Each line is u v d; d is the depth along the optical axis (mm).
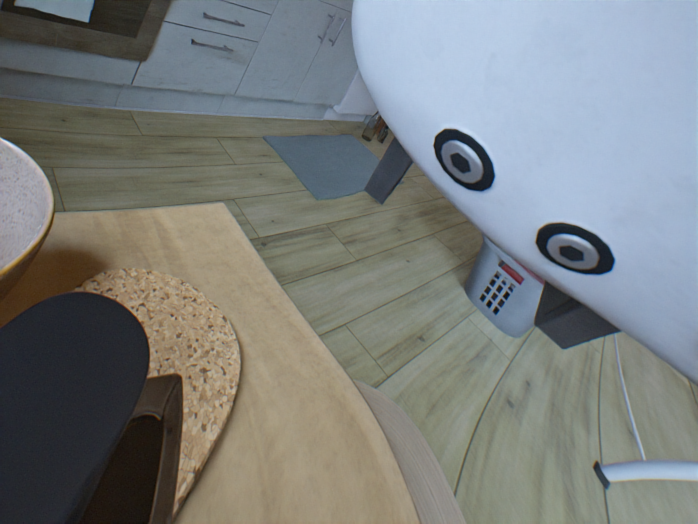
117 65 1572
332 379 216
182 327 200
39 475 67
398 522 187
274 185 1743
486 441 1070
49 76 1482
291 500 172
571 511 1100
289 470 176
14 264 129
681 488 1389
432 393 1092
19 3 1174
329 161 2165
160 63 1685
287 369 210
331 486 180
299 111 2477
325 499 177
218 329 209
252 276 266
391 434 497
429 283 1585
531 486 1070
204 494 162
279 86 2182
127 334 82
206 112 2027
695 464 1134
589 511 1132
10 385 71
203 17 1722
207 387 179
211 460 168
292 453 180
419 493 475
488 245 1539
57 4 1246
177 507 155
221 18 1779
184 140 1741
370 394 526
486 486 1000
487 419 1117
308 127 2457
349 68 2505
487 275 1537
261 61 2027
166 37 1654
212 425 169
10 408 70
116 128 1592
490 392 1192
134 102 1757
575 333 58
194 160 1645
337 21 2258
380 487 189
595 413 1375
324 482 180
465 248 1973
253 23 1899
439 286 1592
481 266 1567
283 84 2195
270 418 185
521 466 1085
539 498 1065
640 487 1287
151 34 1563
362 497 184
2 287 130
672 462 1150
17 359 73
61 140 1366
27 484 66
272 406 190
